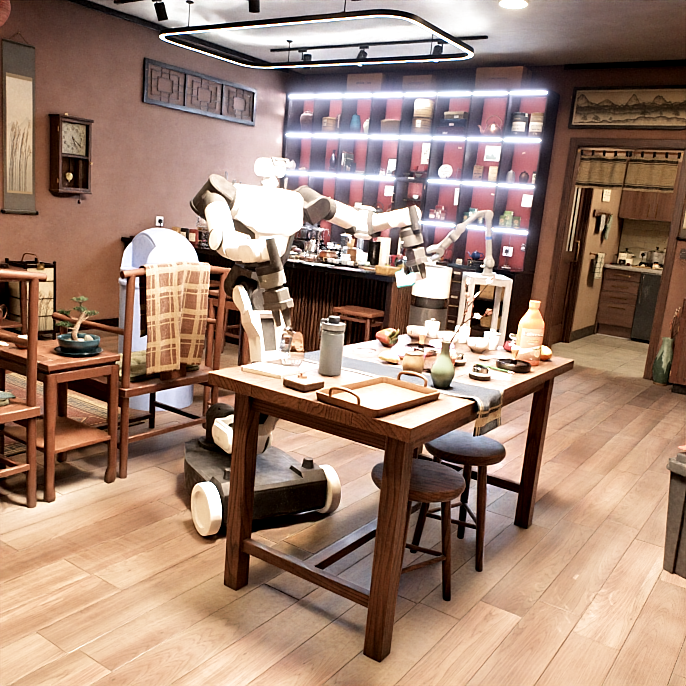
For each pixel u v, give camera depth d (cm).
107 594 224.0
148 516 280.3
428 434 204.2
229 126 729.7
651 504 340.5
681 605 249.0
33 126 554.9
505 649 214.0
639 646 221.9
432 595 240.8
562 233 663.6
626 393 573.5
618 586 258.5
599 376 631.3
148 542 259.5
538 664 208.1
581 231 775.5
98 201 617.8
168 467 332.1
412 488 215.4
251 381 210.6
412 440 180.7
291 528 281.1
